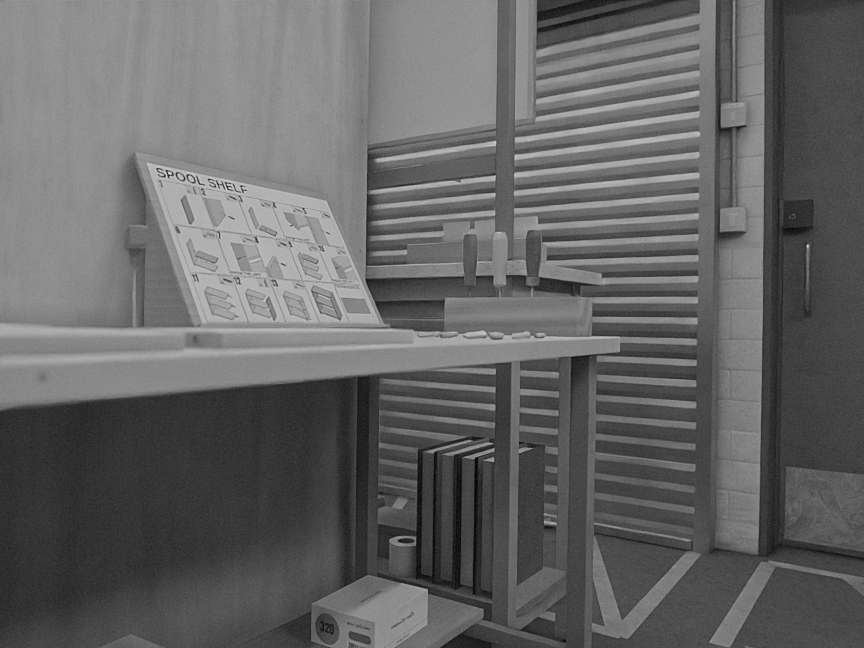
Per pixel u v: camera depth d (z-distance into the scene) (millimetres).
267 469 1373
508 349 918
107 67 1087
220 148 1271
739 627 1880
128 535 1126
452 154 3176
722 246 2549
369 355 681
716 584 2194
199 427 1240
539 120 2934
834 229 2490
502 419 1482
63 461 1037
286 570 1418
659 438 2608
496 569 1486
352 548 1587
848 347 2462
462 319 1346
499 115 1450
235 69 1297
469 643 1776
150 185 1095
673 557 2447
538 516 1736
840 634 1838
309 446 1470
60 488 1033
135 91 1128
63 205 1033
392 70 1648
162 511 1178
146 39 1143
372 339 732
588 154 2800
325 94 1498
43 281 1010
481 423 3040
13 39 970
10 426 974
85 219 1062
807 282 2482
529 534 1696
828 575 2273
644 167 2672
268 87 1364
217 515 1274
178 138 1197
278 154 1389
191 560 1227
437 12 1577
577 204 2831
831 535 2484
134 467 1134
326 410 1512
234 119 1296
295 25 1422
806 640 1803
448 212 3179
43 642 1012
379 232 3400
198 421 1238
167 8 1174
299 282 1253
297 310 1209
